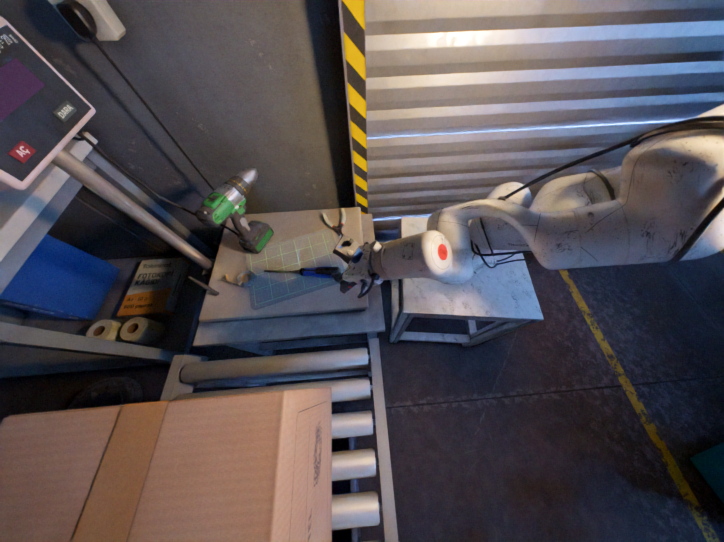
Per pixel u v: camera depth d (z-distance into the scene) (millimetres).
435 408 1054
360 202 938
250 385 899
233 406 240
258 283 689
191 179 872
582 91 653
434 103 652
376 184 886
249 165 839
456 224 380
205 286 619
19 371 962
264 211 1057
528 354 1164
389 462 489
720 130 203
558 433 1005
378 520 447
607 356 1156
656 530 859
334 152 820
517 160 838
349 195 1011
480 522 873
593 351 1168
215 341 706
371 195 943
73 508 203
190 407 240
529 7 493
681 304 1284
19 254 537
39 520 200
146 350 823
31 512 202
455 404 1061
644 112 723
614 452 971
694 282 1349
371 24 497
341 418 529
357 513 449
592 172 392
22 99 328
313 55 577
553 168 893
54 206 605
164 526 197
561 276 1375
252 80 612
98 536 194
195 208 1006
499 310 681
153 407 239
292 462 258
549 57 575
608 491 913
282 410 239
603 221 266
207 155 791
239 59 572
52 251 938
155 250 1258
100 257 1275
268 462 218
